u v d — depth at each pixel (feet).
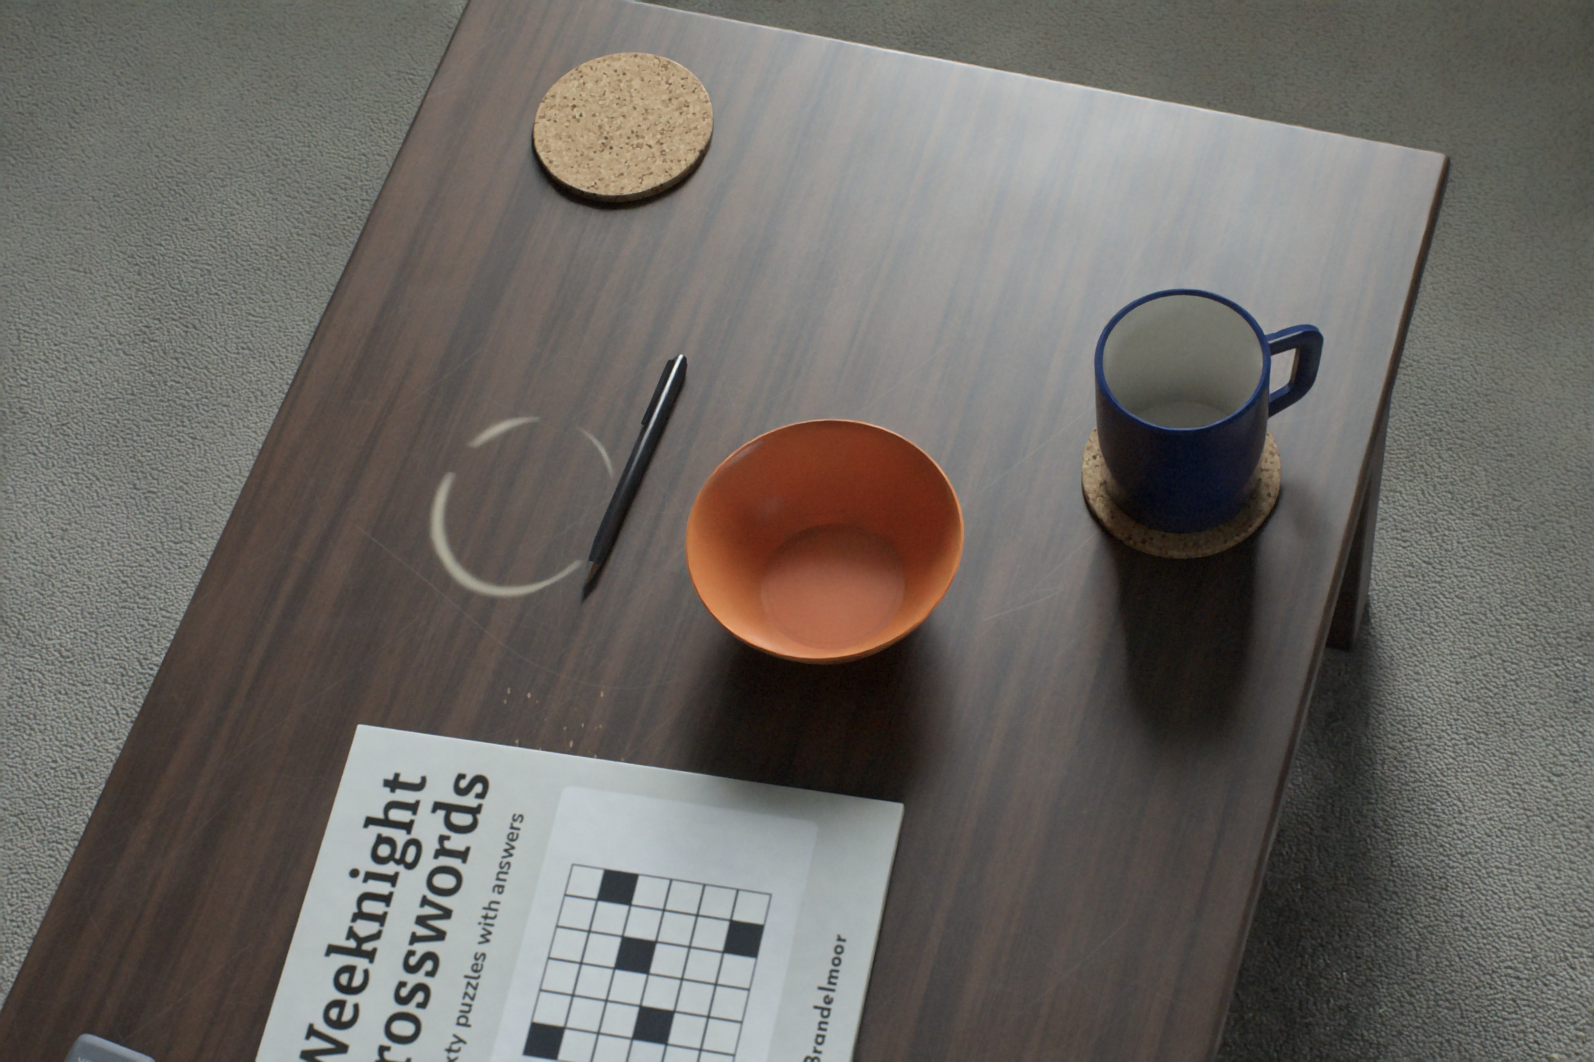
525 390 5.436
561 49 5.814
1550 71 7.442
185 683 5.204
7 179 7.722
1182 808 4.918
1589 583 6.744
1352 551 6.346
